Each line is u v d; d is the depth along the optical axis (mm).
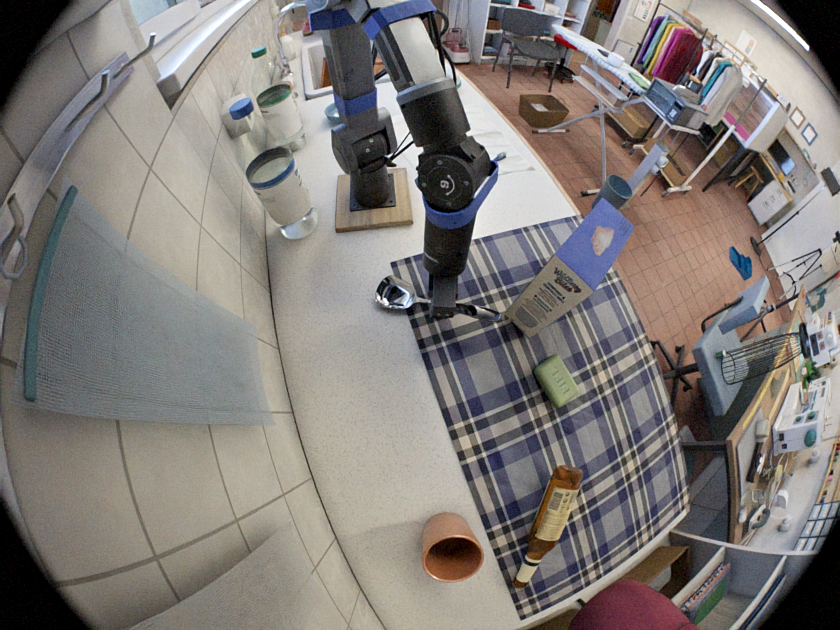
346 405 416
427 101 209
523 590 301
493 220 541
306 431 398
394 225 526
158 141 181
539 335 461
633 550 310
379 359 443
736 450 468
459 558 300
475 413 416
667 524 321
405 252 510
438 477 382
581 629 243
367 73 293
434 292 340
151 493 99
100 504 54
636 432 399
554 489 328
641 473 370
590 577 299
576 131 2055
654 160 1281
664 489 352
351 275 491
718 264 1648
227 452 210
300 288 481
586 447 394
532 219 547
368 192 484
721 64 657
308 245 511
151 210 178
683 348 1296
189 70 194
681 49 936
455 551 324
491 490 373
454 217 280
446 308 329
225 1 430
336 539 337
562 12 1786
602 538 329
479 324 465
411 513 360
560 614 534
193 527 119
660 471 367
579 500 361
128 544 56
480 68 2412
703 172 2148
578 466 383
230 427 233
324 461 383
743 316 634
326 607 197
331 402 417
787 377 540
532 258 512
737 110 1452
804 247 1331
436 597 301
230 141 389
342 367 436
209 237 292
